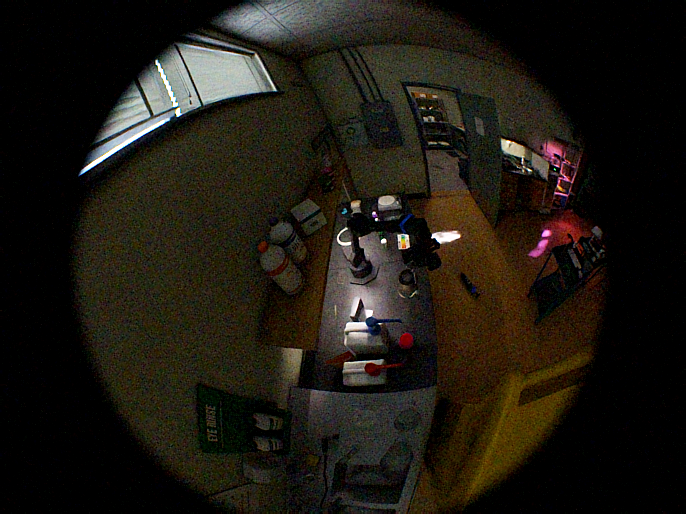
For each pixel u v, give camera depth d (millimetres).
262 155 731
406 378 713
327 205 977
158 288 245
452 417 611
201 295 403
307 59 1005
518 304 1208
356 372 594
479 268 1753
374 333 668
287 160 967
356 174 2682
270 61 545
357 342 721
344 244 1380
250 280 631
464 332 1430
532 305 1043
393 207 1436
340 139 2231
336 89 1540
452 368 1260
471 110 1070
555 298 627
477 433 202
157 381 126
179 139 240
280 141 887
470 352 1266
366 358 850
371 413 630
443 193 2747
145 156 124
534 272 1225
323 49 782
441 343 1477
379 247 1266
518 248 1571
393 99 1576
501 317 1279
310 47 648
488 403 290
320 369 879
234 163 553
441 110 3012
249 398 445
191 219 381
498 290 1474
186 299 343
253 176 677
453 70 682
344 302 1097
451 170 3143
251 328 585
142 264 192
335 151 2122
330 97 1661
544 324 748
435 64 733
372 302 1039
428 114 3391
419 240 584
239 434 279
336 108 1816
